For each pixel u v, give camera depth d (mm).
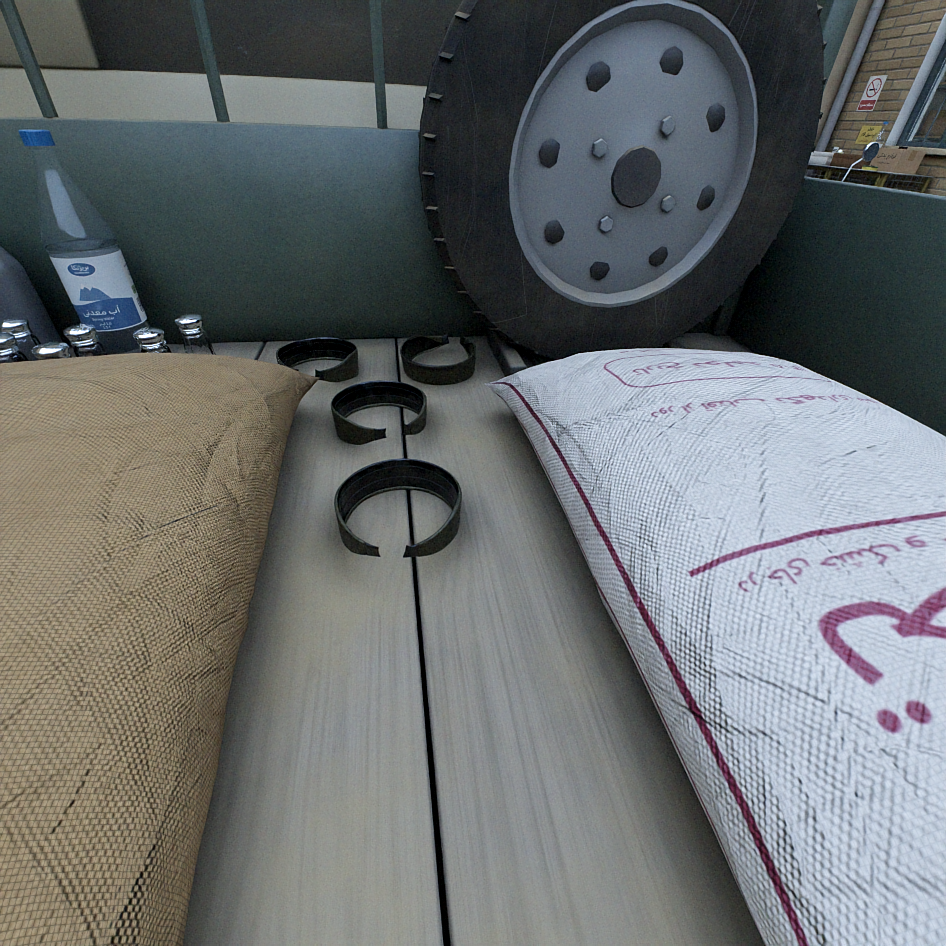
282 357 736
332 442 593
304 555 438
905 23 3309
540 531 479
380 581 417
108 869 170
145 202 684
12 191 645
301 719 317
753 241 709
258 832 264
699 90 583
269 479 416
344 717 320
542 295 709
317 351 788
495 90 538
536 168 612
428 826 271
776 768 208
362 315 850
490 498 518
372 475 501
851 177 3846
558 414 462
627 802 286
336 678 342
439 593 410
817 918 175
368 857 258
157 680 226
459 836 268
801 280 790
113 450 316
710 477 331
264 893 242
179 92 677
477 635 377
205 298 784
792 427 377
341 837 265
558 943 232
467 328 902
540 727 321
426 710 694
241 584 322
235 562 316
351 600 399
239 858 254
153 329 617
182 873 196
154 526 283
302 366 771
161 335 621
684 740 257
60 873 162
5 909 149
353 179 715
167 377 415
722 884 254
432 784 616
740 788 216
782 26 543
